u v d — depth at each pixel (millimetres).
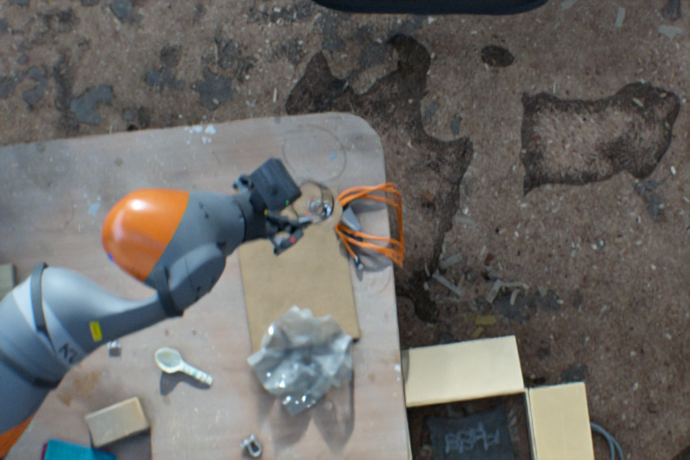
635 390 2769
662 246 2837
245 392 2023
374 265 2066
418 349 2173
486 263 2829
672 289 2817
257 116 2905
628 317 2804
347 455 2001
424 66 2929
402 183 2865
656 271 2825
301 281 2056
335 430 2009
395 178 2866
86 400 2019
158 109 2911
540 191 2865
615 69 2926
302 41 2943
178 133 2114
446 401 2150
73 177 2099
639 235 2843
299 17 2956
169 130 2116
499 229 2847
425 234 2838
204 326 2045
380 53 2936
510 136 2893
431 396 2108
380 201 2088
